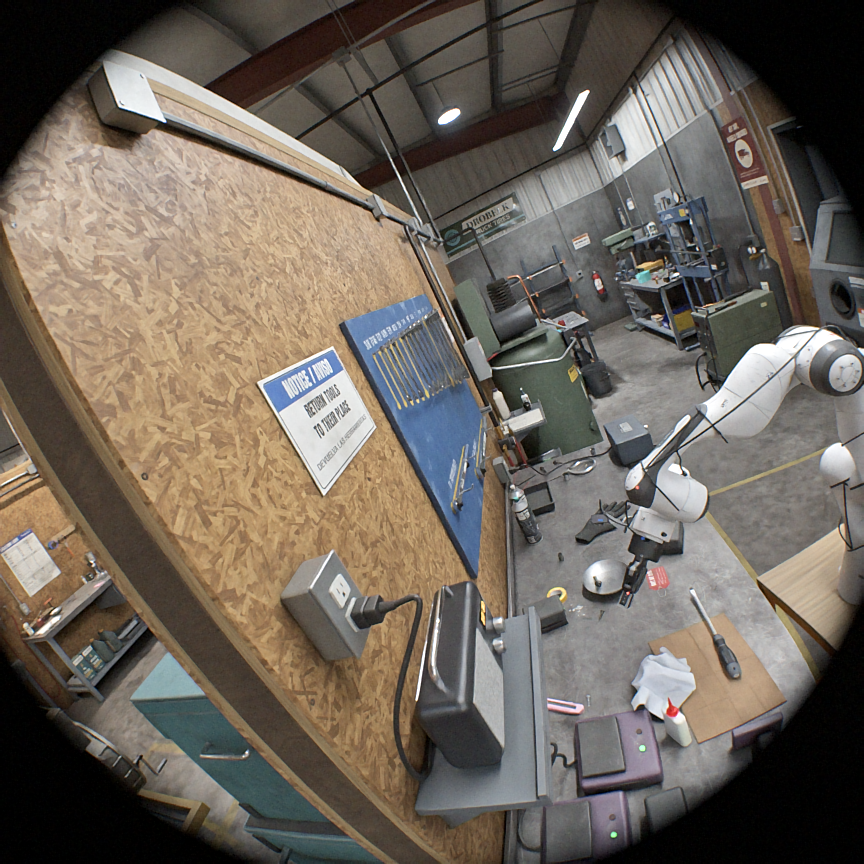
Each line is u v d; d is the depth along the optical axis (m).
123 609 4.720
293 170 1.009
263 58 3.432
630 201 6.349
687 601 1.063
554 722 0.937
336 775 0.489
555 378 2.851
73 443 0.376
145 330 0.448
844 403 0.696
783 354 0.697
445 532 1.080
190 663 0.461
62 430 0.373
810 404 2.862
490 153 7.482
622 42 4.078
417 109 6.275
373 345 1.061
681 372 4.531
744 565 2.007
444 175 7.753
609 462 1.901
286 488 0.575
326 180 1.299
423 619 0.790
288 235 0.888
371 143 7.077
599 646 1.076
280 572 0.503
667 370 4.766
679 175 4.455
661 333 6.082
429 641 0.631
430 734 0.522
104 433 0.365
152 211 0.519
